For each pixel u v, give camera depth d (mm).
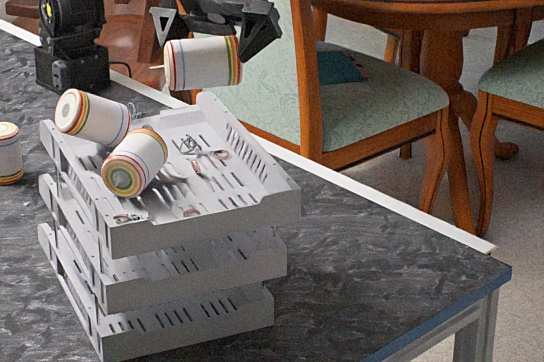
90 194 1408
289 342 1553
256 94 2977
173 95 3872
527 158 3879
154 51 3450
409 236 1767
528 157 3885
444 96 3169
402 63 3719
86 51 2160
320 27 4027
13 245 1750
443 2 2911
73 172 1500
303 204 1845
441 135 3205
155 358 1526
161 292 1454
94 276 1476
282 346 1546
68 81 2143
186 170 1535
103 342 1500
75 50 2150
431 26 3033
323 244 1750
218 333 1559
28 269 1697
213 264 1529
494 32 4760
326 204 1845
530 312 3164
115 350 1512
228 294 1641
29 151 1994
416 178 3771
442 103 3164
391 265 1703
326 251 1734
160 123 1636
